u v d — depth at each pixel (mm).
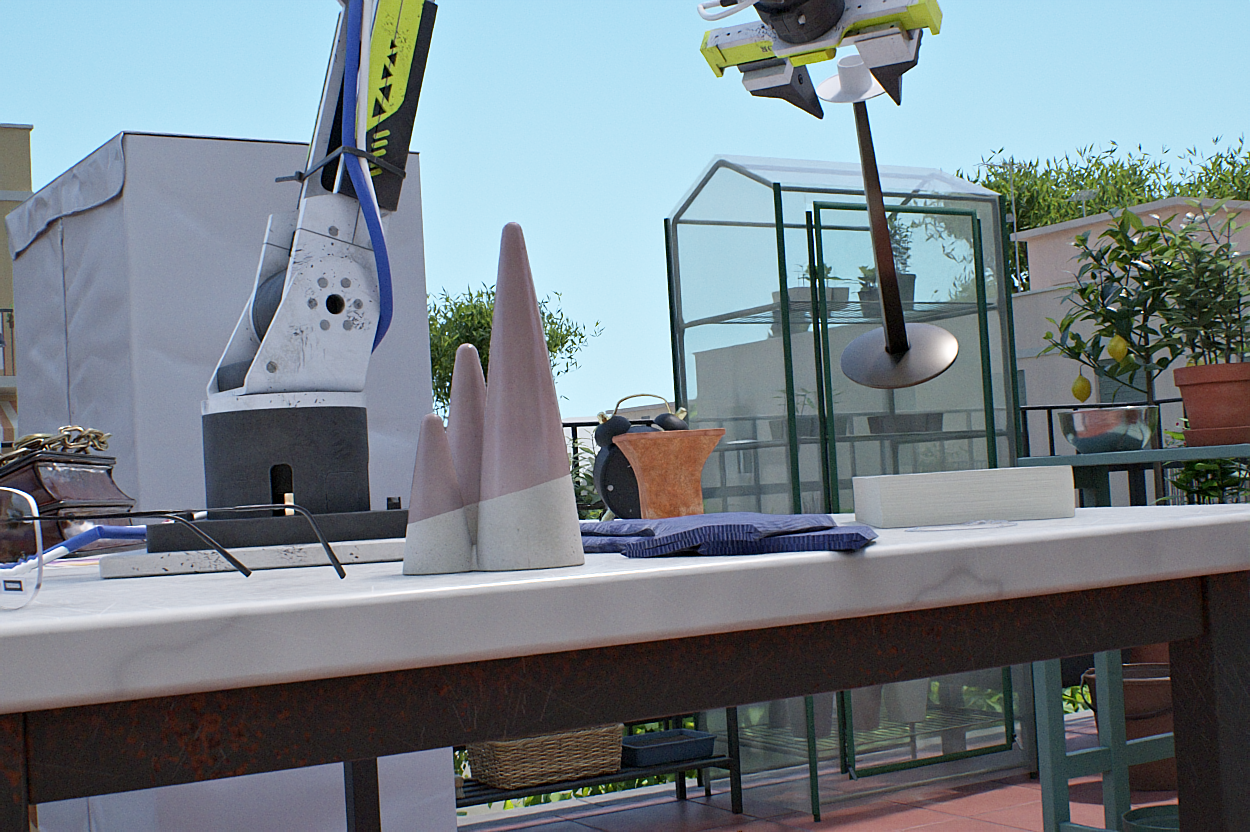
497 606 616
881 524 927
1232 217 2530
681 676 723
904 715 4051
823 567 694
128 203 2338
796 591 686
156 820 2294
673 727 4076
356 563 853
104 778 594
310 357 915
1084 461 2695
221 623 562
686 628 658
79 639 537
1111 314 4527
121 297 2360
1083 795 3802
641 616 647
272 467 899
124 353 2366
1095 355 4623
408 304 2578
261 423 893
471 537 713
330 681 640
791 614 684
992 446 4029
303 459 896
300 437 896
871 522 985
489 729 674
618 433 1154
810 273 3781
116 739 597
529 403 692
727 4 1222
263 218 2453
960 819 3630
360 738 645
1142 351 4516
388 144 953
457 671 668
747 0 1171
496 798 3532
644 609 648
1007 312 4088
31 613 570
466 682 670
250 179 2440
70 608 588
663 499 1051
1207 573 819
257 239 2447
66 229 2598
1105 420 2695
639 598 647
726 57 1268
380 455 2533
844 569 700
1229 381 2505
